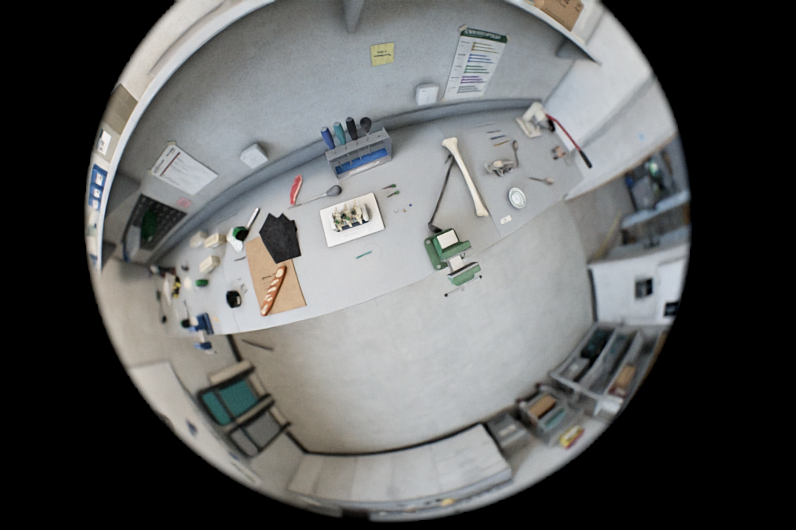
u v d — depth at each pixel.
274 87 0.363
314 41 0.287
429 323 1.357
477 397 1.085
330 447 0.843
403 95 0.600
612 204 1.623
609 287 0.954
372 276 0.601
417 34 0.350
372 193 0.667
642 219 0.857
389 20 0.288
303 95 0.441
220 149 0.430
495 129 0.776
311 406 1.074
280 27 0.205
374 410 1.091
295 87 0.400
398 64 0.453
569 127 0.731
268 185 0.703
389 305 1.407
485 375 1.166
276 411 0.960
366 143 0.604
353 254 0.622
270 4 0.130
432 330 1.338
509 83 0.630
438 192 0.680
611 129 0.631
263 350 1.246
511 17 0.251
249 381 0.984
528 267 1.450
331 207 0.654
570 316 1.238
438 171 0.704
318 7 0.195
